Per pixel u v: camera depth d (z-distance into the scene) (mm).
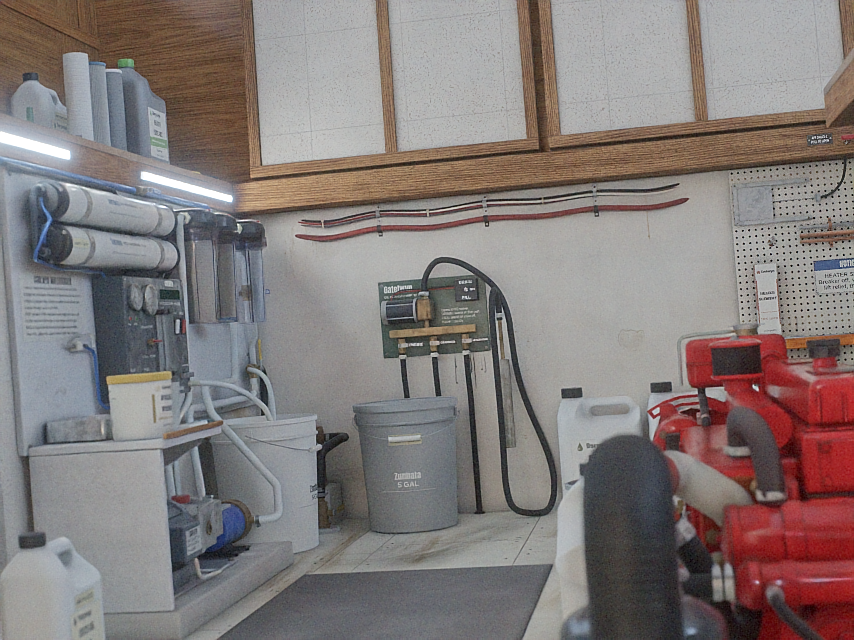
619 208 3869
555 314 3929
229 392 3800
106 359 2919
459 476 3985
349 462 4047
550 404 3933
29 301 2626
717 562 2085
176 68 4144
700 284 3851
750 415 1970
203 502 2963
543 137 3933
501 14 3853
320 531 3772
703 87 3722
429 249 3998
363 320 4037
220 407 3713
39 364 2650
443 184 3848
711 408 3016
